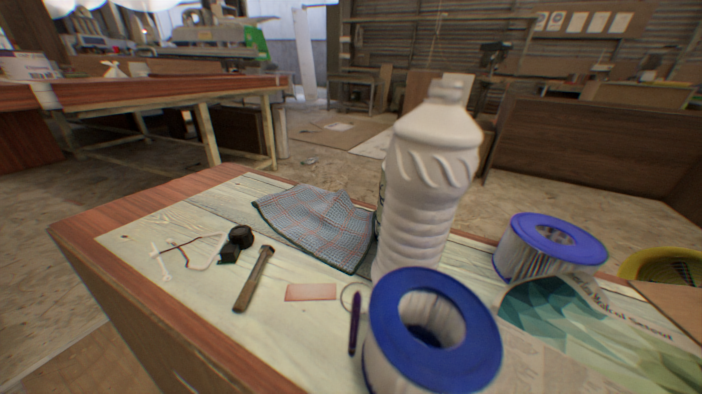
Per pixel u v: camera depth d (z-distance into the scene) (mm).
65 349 739
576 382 219
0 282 942
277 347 234
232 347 232
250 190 520
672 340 259
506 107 1880
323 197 482
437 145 176
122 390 648
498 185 2065
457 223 1503
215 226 400
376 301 194
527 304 288
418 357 156
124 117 2613
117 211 425
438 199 197
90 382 659
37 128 1874
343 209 415
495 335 173
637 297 311
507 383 216
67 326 806
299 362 223
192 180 550
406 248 234
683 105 2046
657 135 1794
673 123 1367
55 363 694
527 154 2245
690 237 1495
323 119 4251
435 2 4752
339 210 410
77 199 1518
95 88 813
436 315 221
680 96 2039
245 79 1502
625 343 249
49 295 906
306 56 6124
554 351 243
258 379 210
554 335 259
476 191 1934
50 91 713
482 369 153
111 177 1818
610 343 252
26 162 1856
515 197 1874
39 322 812
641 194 1988
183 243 354
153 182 1781
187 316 258
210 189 514
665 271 897
